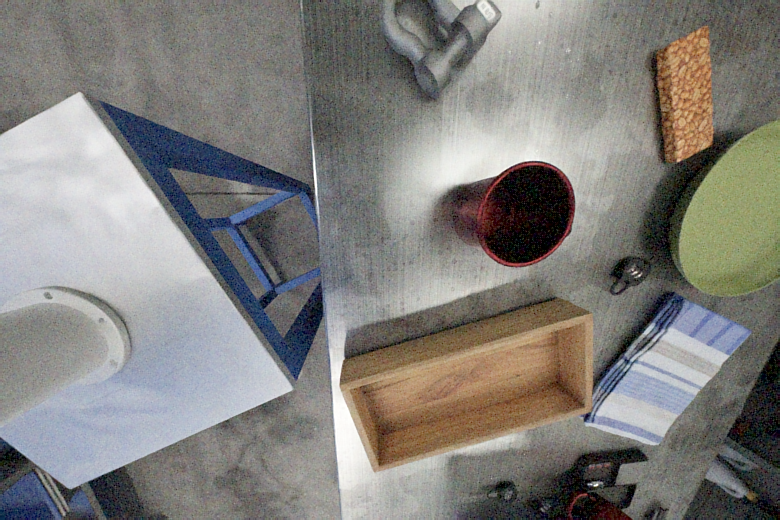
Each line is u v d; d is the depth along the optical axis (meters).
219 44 0.895
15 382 0.199
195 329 0.285
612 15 0.231
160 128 0.293
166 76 0.910
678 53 0.232
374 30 0.219
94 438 0.317
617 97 0.252
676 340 0.332
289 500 1.607
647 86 0.251
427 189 0.263
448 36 0.218
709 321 0.323
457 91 0.239
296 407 1.395
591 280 0.313
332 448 1.506
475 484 0.408
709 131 0.256
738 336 0.340
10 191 0.230
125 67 0.892
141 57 0.888
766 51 0.251
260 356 0.302
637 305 0.330
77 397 0.298
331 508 1.662
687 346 0.339
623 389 0.346
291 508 1.630
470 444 0.308
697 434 0.417
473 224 0.216
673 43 0.230
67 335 0.238
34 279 0.255
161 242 0.254
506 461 0.398
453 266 0.292
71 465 0.327
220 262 0.294
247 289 0.322
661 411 0.374
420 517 0.421
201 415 0.320
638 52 0.242
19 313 0.228
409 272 0.289
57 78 0.886
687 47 0.231
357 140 0.244
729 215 0.296
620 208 0.288
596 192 0.280
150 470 1.441
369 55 0.225
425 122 0.244
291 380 0.324
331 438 1.483
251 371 0.307
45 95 0.897
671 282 0.323
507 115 0.249
